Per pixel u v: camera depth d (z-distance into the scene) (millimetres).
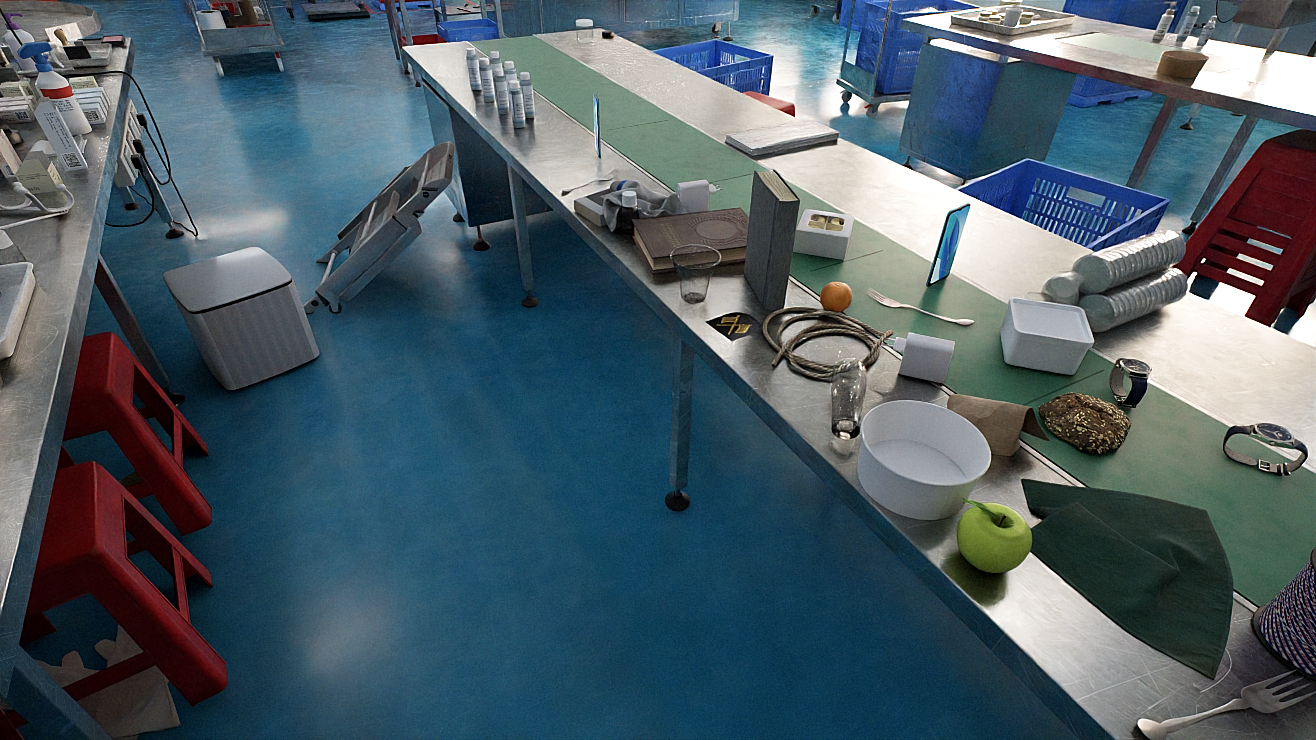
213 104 4741
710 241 1449
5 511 904
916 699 1498
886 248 1515
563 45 3012
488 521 1872
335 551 1790
